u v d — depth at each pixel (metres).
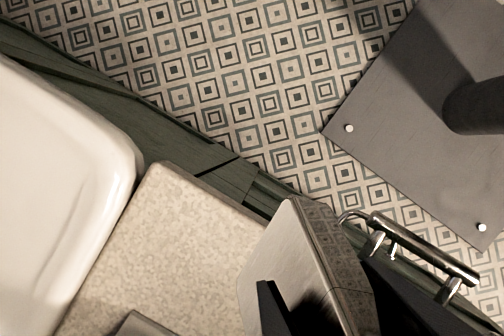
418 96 1.035
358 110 1.045
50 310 0.251
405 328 0.082
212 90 1.071
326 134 1.053
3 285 0.257
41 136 0.248
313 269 0.094
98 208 0.244
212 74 1.068
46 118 0.242
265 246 0.118
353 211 0.740
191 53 1.066
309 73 1.056
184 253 0.254
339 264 0.094
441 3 1.015
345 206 1.077
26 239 0.254
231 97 1.070
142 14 1.065
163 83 1.076
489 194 1.044
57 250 0.252
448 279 0.519
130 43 1.072
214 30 1.059
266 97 1.066
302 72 1.057
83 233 0.246
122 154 0.245
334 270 0.091
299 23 1.048
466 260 1.072
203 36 1.062
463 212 1.051
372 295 0.090
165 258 0.255
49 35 1.080
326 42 1.048
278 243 0.111
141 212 0.254
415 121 1.040
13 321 0.258
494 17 1.012
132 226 0.254
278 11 1.048
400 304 0.085
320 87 1.057
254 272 0.120
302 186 1.078
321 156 1.070
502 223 1.048
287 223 0.110
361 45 1.045
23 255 0.254
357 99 1.043
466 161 1.041
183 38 1.065
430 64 1.028
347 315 0.081
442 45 1.023
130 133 0.484
